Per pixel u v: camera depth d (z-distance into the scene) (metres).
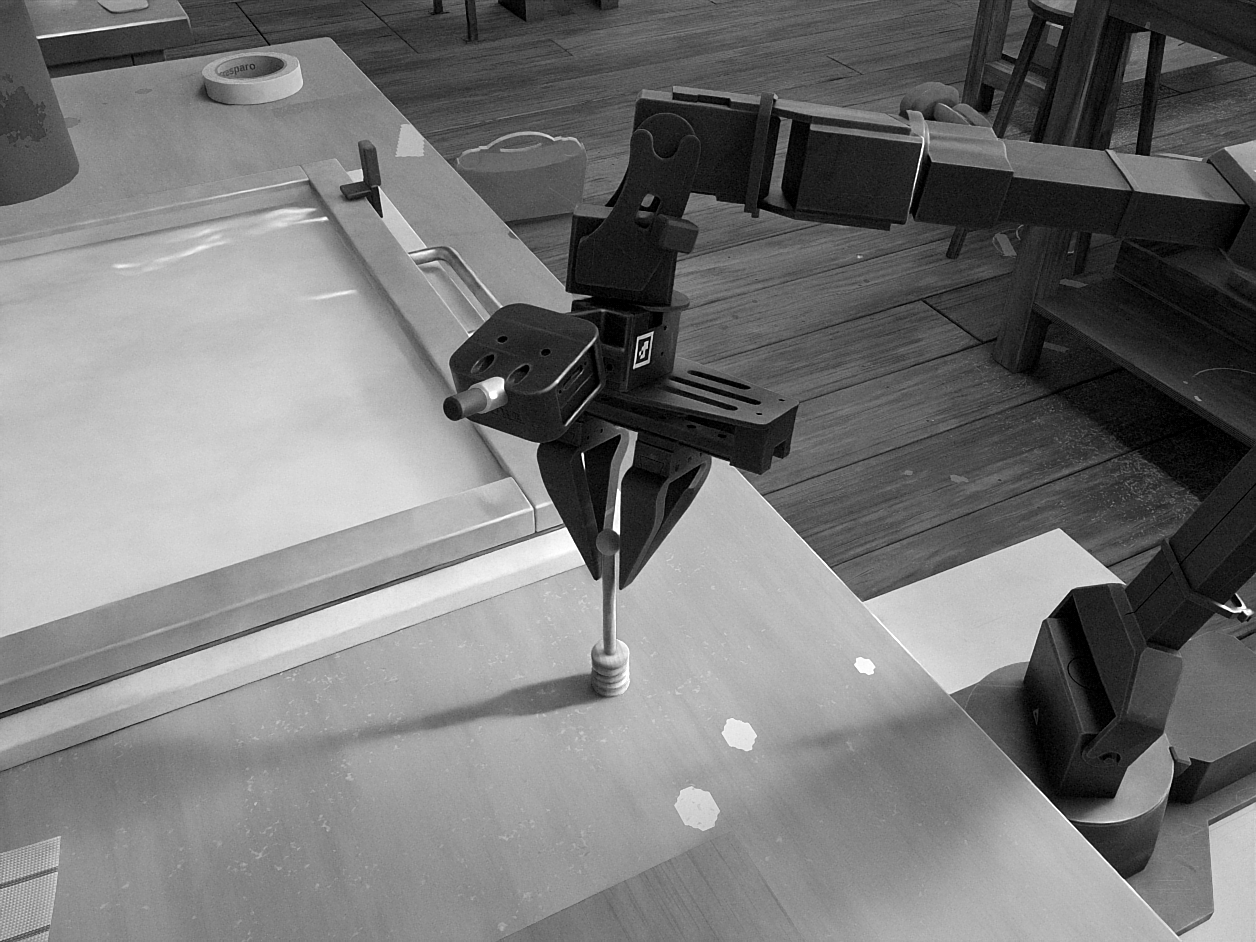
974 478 2.127
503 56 4.043
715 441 0.479
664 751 0.569
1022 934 0.491
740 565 0.676
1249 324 2.119
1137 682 0.606
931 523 2.027
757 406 0.479
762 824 0.535
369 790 0.553
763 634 0.632
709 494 0.729
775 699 0.595
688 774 0.558
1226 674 0.768
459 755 0.568
